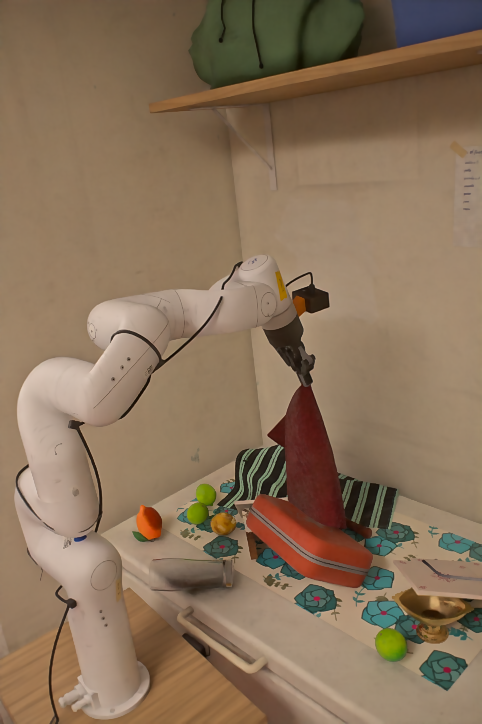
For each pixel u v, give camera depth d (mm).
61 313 1535
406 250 1503
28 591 1598
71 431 943
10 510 1527
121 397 891
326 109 1543
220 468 1889
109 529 1644
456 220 1388
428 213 1432
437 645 1151
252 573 1404
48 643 1238
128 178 1602
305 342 1837
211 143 1766
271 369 1980
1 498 1506
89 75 1484
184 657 1164
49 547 1021
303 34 1270
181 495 1762
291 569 1402
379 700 1055
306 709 1156
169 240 1721
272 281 1163
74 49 1449
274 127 1677
